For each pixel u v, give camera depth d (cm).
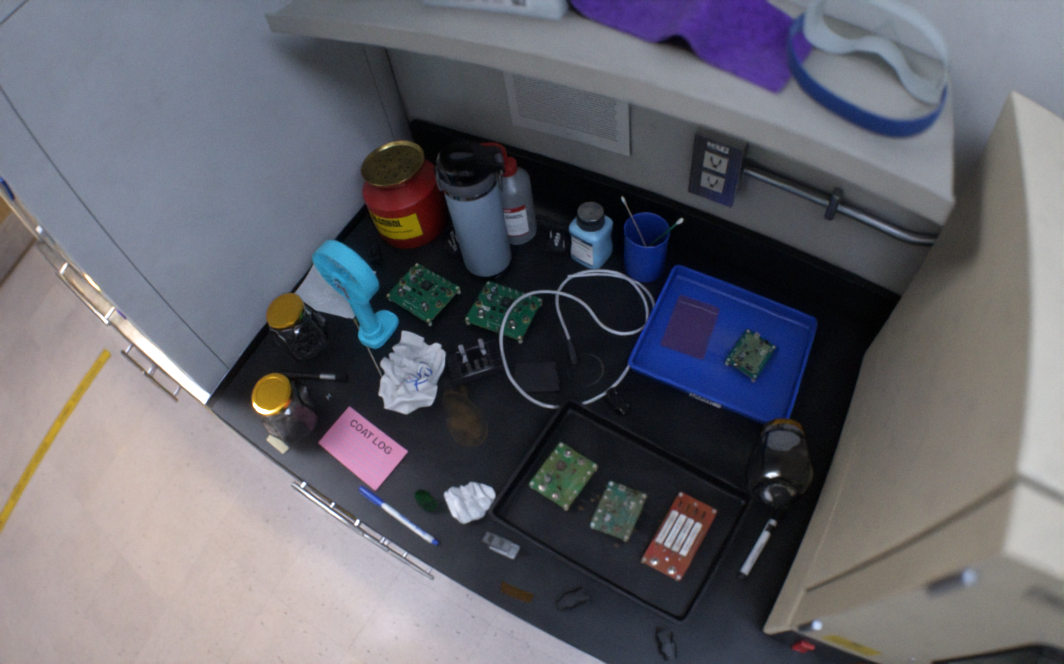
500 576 77.3
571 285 100.4
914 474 41.5
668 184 94.3
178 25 63.3
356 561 168.0
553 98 91.6
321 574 166.5
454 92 103.1
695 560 74.8
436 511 83.1
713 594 72.3
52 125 53.3
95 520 180.9
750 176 80.4
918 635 38.4
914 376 52.7
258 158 87.4
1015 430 26.1
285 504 179.5
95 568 170.6
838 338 89.2
